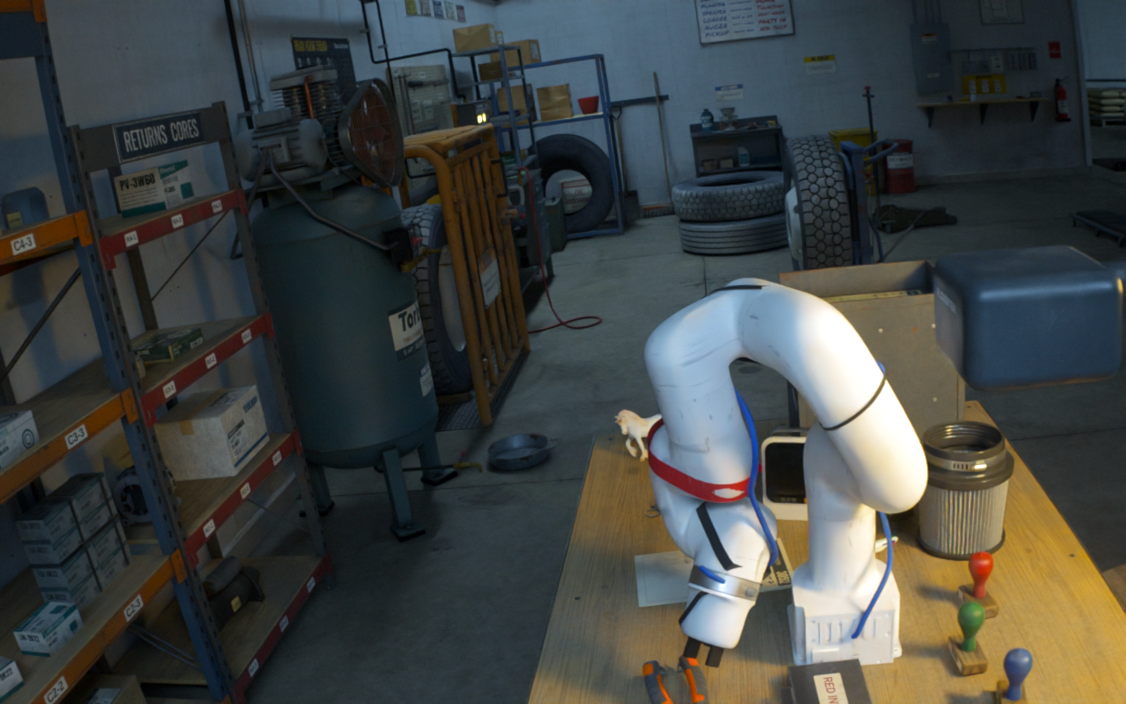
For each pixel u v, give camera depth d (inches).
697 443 37.60
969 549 47.59
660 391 37.43
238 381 155.36
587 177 377.04
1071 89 358.20
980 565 42.19
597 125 405.18
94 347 117.59
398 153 152.70
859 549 41.25
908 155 367.03
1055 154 369.91
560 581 53.89
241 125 162.17
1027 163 374.18
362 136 134.21
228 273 154.70
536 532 143.46
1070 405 151.24
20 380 102.80
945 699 37.85
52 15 109.75
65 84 112.97
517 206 243.87
